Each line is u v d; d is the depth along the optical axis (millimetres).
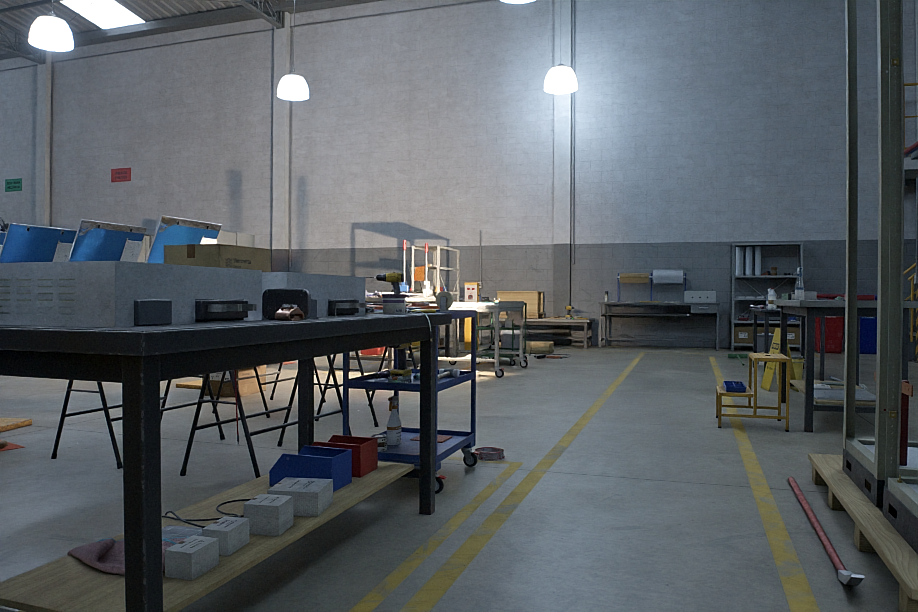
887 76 2441
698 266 12394
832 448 4030
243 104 15281
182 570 1629
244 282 1763
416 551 2382
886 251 2448
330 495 2246
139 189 16192
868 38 11488
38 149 16979
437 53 13868
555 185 13020
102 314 1370
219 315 1646
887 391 2363
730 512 2822
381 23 14237
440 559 2311
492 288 13576
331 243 14644
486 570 2218
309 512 2120
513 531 2595
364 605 1955
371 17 14305
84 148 16705
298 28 14836
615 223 12836
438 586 2090
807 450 3980
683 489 3170
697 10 12336
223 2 14903
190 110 15722
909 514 2082
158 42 15988
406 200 14109
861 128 11546
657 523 2688
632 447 4074
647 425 4784
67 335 1296
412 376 3577
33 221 17248
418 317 2505
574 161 13025
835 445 4113
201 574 1659
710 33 12274
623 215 12789
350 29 14455
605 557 2332
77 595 1526
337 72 14559
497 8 13476
